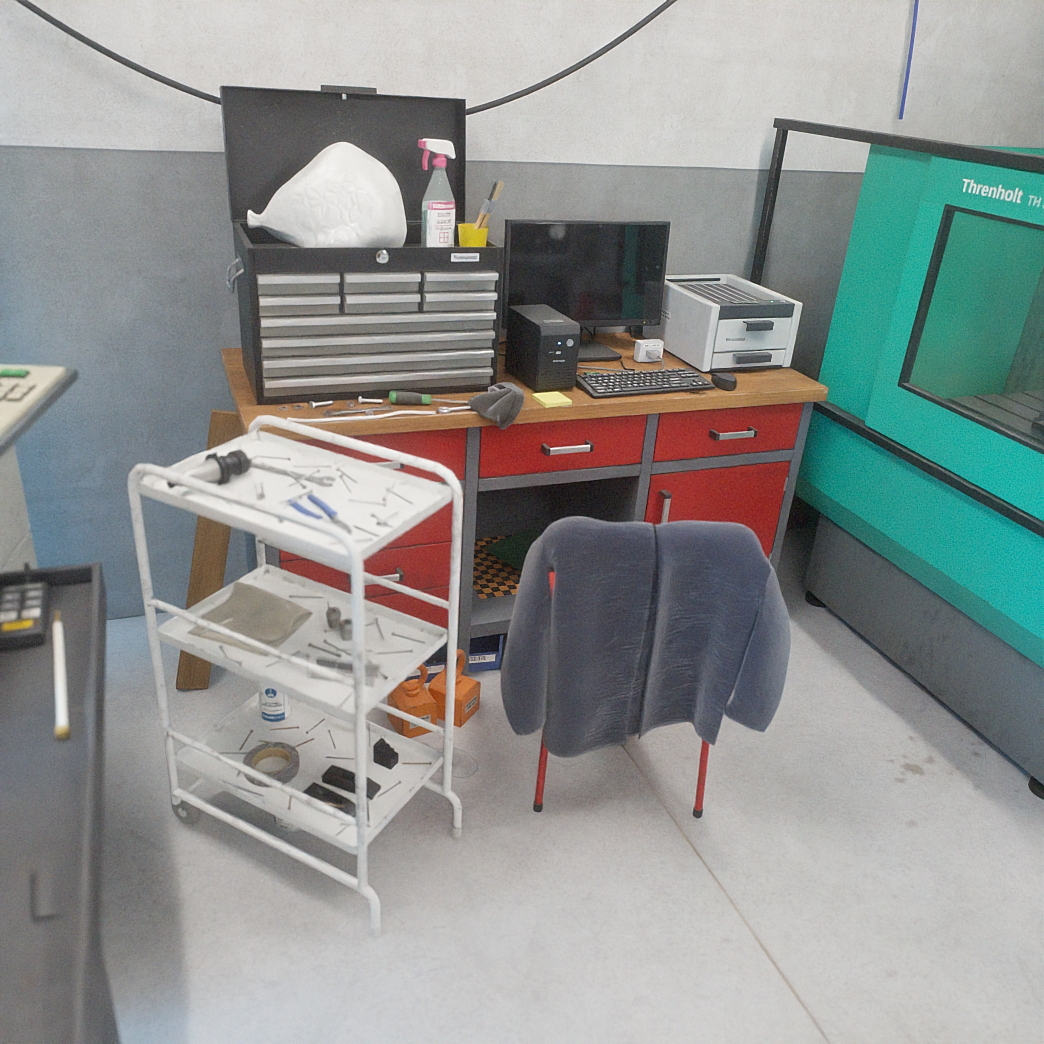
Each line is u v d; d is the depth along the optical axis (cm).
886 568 284.3
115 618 286.0
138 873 201.6
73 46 217.5
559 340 238.2
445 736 205.5
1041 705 237.5
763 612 194.4
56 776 122.4
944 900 210.1
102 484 265.9
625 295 273.1
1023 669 241.4
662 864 213.9
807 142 298.3
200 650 183.0
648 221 266.7
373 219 214.1
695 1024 178.8
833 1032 179.3
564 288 266.0
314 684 178.7
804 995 186.0
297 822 189.7
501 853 213.5
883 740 259.4
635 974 187.7
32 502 261.1
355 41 238.4
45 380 158.0
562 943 193.0
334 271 214.3
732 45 274.9
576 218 281.6
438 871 207.6
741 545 192.1
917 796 240.0
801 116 293.4
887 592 285.1
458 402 231.7
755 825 226.9
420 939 191.6
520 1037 174.0
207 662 255.3
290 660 170.6
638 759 245.4
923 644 273.4
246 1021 173.2
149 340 253.0
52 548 269.0
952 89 308.9
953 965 194.8
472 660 272.2
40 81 218.2
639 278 272.5
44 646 147.3
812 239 315.6
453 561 185.0
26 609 150.9
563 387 245.4
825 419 283.6
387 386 231.8
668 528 191.8
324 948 188.1
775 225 307.8
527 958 189.3
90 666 138.0
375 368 228.6
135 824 213.8
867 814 232.9
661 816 227.5
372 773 205.6
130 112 227.6
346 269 215.1
